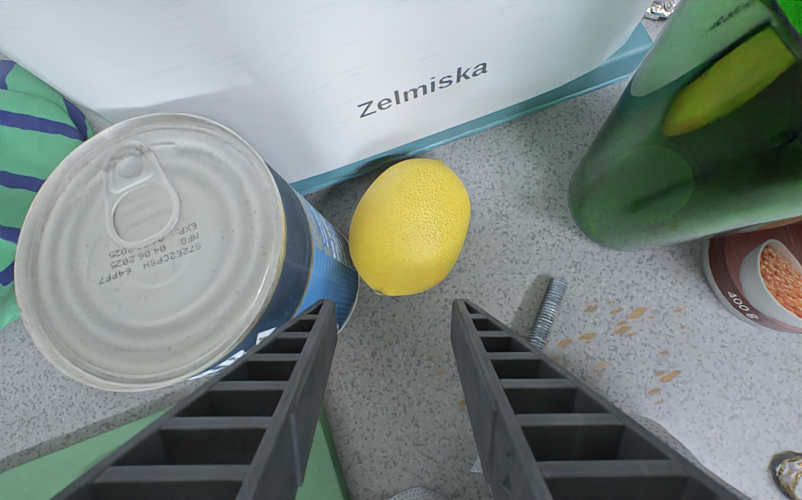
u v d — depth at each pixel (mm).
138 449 65
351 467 200
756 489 181
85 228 120
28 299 116
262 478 59
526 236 215
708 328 196
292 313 131
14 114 231
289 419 74
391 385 206
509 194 221
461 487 193
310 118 151
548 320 194
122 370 109
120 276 116
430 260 167
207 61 112
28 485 203
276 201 115
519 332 205
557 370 86
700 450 186
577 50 169
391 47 129
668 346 197
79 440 218
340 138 172
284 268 113
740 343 193
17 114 231
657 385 193
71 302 115
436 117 182
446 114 182
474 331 104
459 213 175
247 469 60
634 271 206
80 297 115
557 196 218
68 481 202
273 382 82
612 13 154
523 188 221
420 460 198
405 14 118
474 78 162
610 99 226
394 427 202
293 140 162
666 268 204
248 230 114
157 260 116
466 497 192
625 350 198
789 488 175
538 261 212
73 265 118
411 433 201
